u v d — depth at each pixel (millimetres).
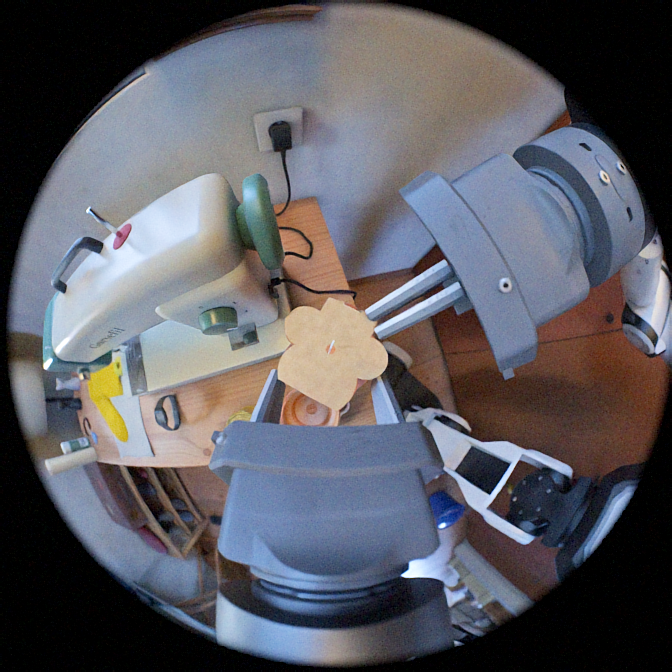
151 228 83
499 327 67
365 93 156
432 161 341
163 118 76
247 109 141
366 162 334
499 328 67
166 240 84
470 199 62
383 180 404
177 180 205
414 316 104
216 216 95
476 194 59
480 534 737
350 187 410
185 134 129
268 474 61
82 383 237
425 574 843
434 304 94
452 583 788
